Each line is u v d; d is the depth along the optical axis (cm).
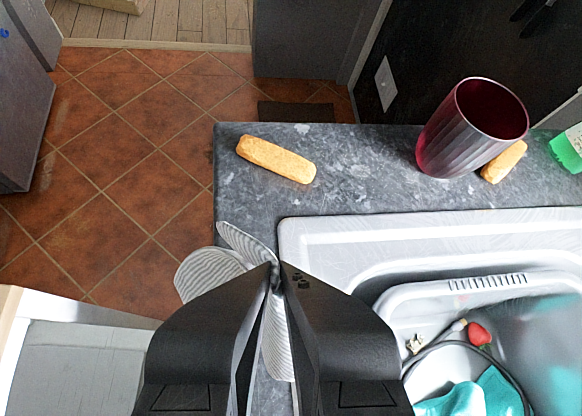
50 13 157.4
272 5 125.5
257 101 153.6
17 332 25.7
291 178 32.9
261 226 30.9
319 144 36.0
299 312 9.0
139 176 128.4
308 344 7.7
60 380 76.3
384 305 30.6
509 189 37.6
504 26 70.7
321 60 154.2
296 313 9.6
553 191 38.6
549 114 59.6
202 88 151.8
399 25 116.0
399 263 31.8
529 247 34.9
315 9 128.9
